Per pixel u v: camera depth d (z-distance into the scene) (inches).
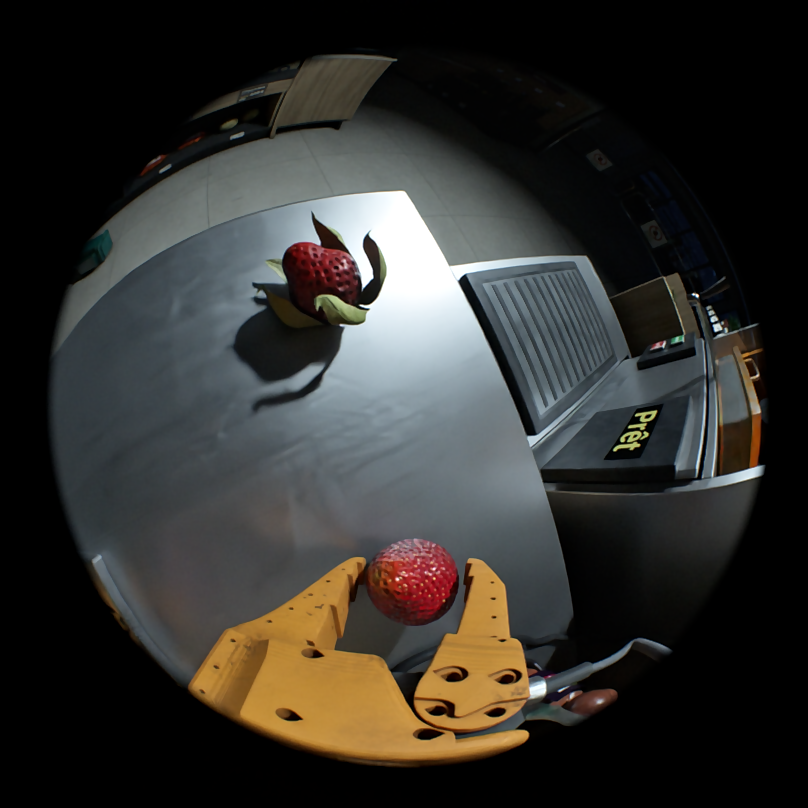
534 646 5.97
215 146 29.70
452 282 6.21
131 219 23.57
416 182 52.15
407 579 3.15
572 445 11.06
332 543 4.45
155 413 3.49
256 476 4.13
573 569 10.54
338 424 4.80
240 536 3.84
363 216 5.55
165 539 3.19
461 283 14.56
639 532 7.00
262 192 37.84
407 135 55.22
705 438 14.80
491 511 5.80
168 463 3.49
